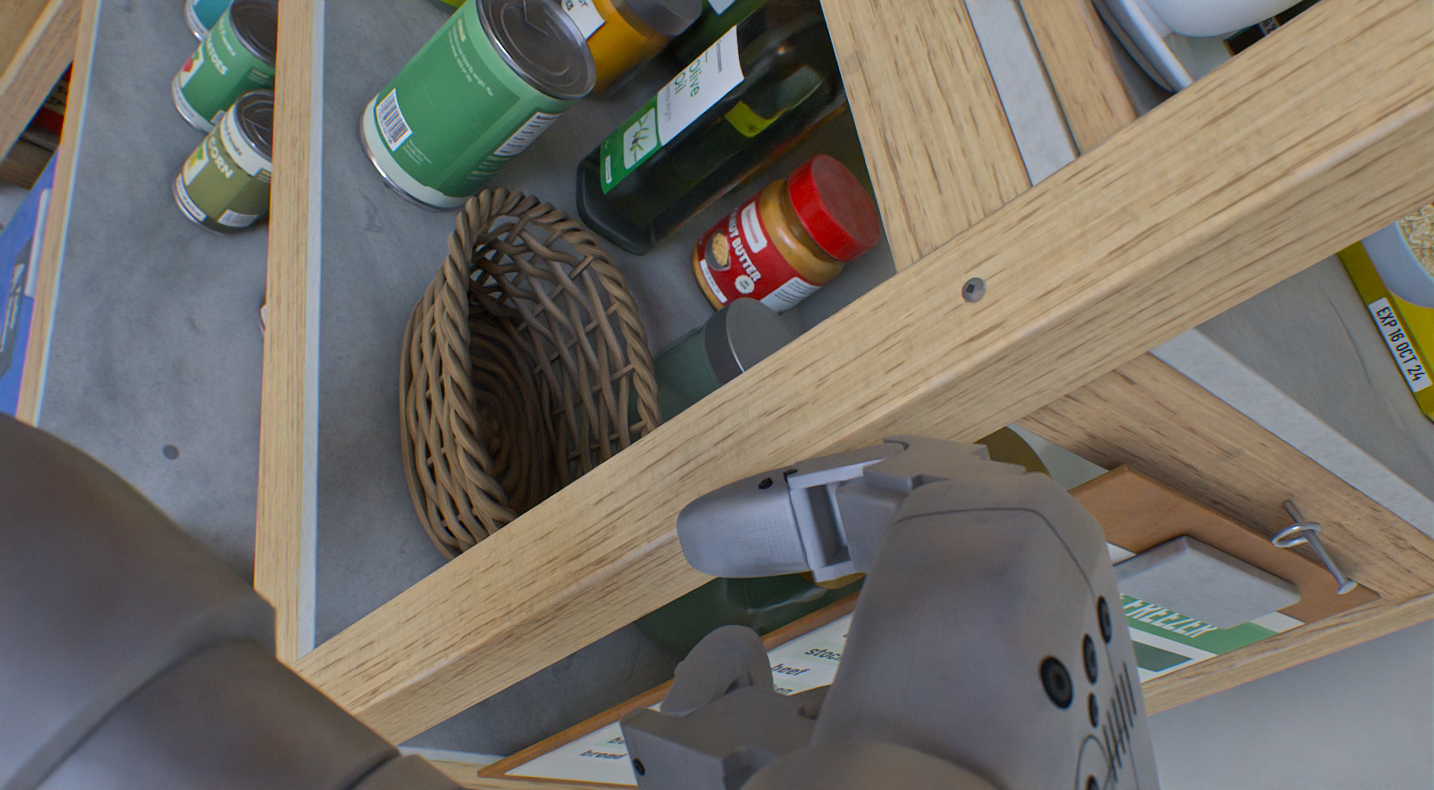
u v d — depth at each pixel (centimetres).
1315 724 62.3
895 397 31.9
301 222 63.3
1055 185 30.2
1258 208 26.5
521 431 63.8
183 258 101.4
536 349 66.8
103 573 16.4
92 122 101.1
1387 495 43.0
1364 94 25.4
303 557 52.6
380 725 47.5
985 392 31.8
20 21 131.7
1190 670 61.3
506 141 64.0
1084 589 21.1
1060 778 18.3
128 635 15.9
